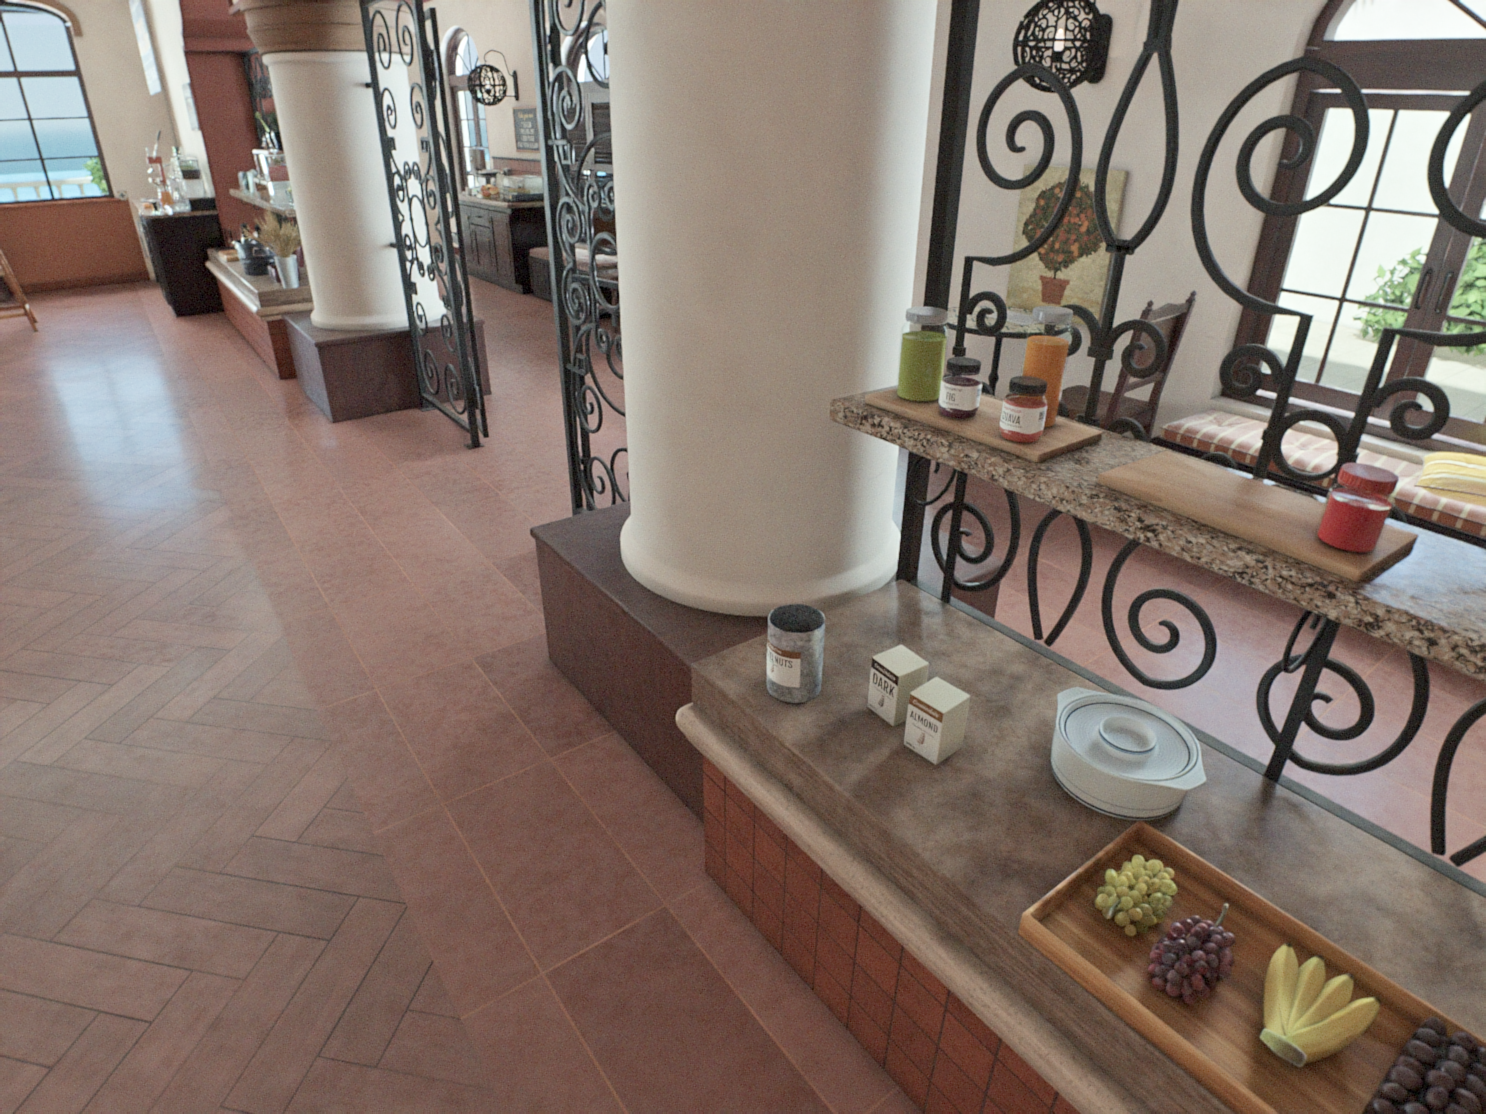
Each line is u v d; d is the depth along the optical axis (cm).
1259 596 322.4
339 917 188.1
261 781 226.9
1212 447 346.0
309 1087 153.6
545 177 305.6
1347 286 339.2
